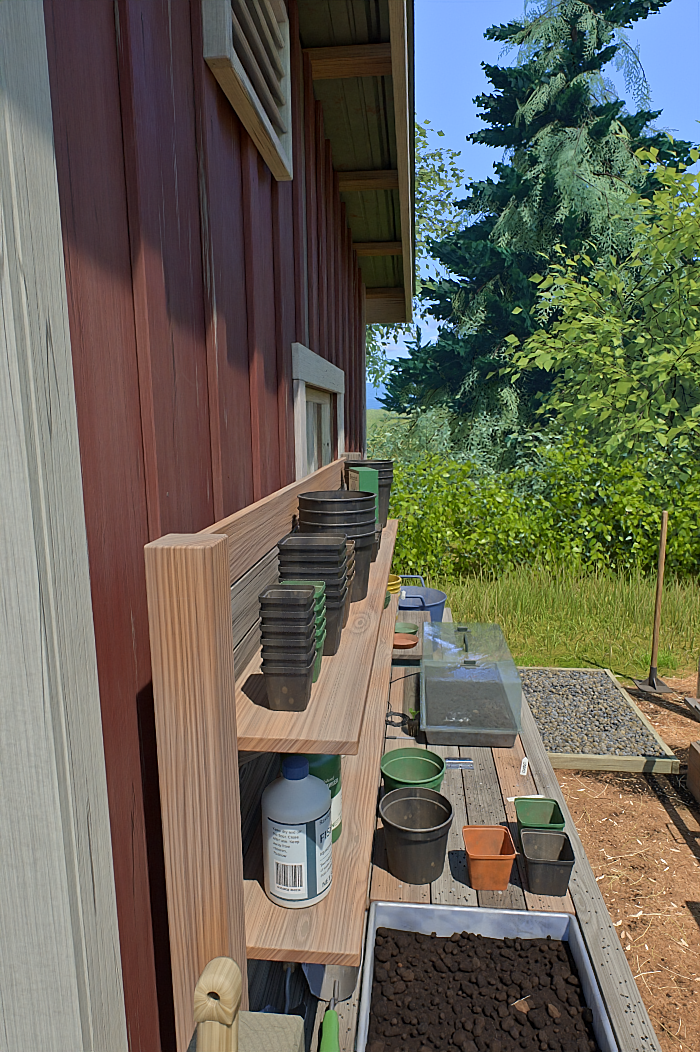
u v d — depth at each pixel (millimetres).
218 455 1061
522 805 1516
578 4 13651
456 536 7687
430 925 1307
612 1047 1008
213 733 685
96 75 680
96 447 686
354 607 1272
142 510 802
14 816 588
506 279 13847
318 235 2172
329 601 985
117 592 736
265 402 1446
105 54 699
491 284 13624
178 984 744
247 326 1283
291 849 849
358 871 939
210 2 947
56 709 577
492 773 1787
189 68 954
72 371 600
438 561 7664
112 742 727
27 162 529
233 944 747
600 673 4570
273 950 806
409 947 1271
